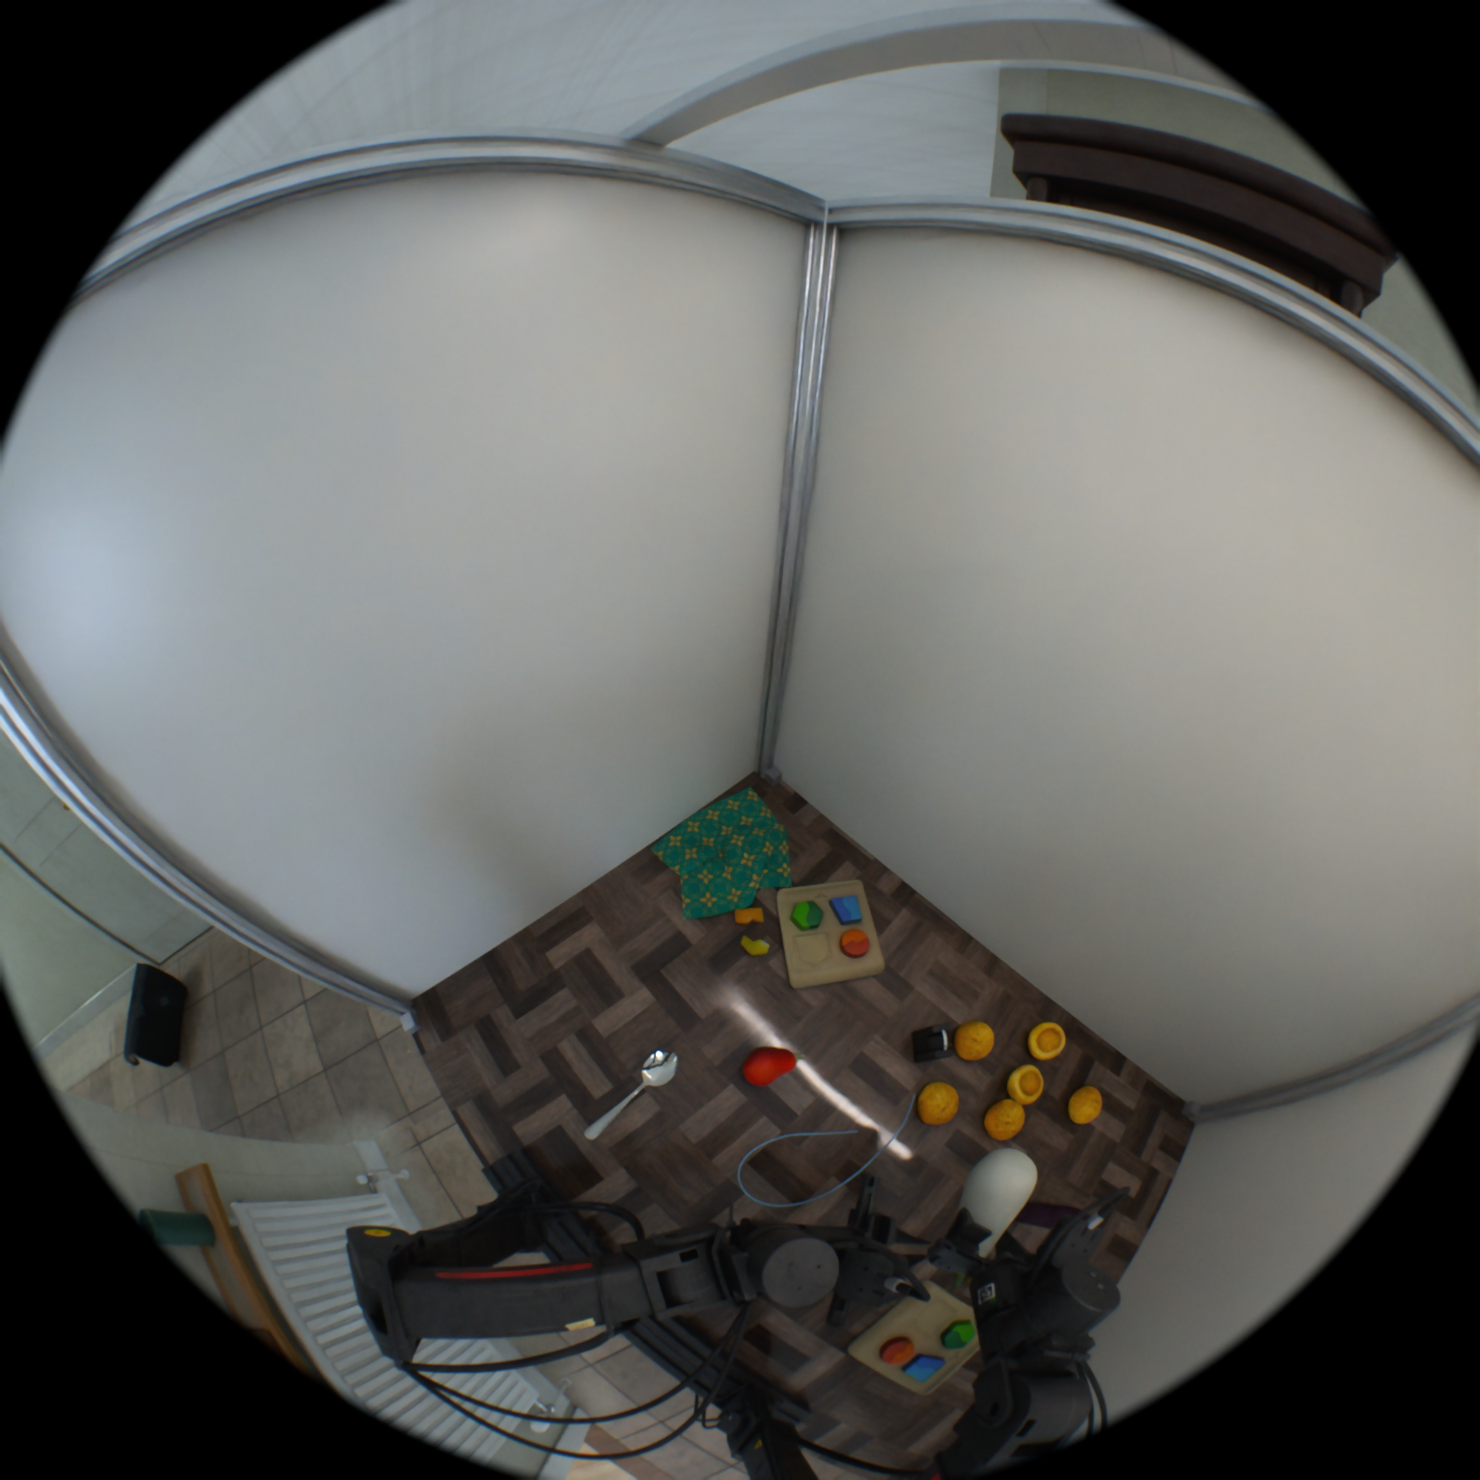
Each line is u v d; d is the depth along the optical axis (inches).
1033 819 21.68
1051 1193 14.75
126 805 5.76
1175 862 15.42
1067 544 14.68
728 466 19.75
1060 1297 3.44
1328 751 8.15
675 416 16.23
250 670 9.14
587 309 11.04
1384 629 5.15
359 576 11.04
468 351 9.49
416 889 19.27
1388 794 5.76
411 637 13.62
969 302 11.98
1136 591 13.24
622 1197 16.15
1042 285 9.65
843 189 37.96
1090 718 17.03
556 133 5.21
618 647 21.58
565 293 10.17
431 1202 25.57
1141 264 6.59
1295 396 5.09
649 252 10.72
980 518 17.06
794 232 13.06
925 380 15.37
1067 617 16.08
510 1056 21.59
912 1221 15.14
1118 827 17.61
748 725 35.09
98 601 3.64
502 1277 4.85
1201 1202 8.33
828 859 34.42
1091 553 14.06
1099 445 11.75
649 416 15.47
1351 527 5.28
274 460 7.00
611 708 23.54
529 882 26.14
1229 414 7.41
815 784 36.24
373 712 13.71
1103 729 16.69
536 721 20.26
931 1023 25.04
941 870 29.29
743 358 16.37
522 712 19.37
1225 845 13.00
